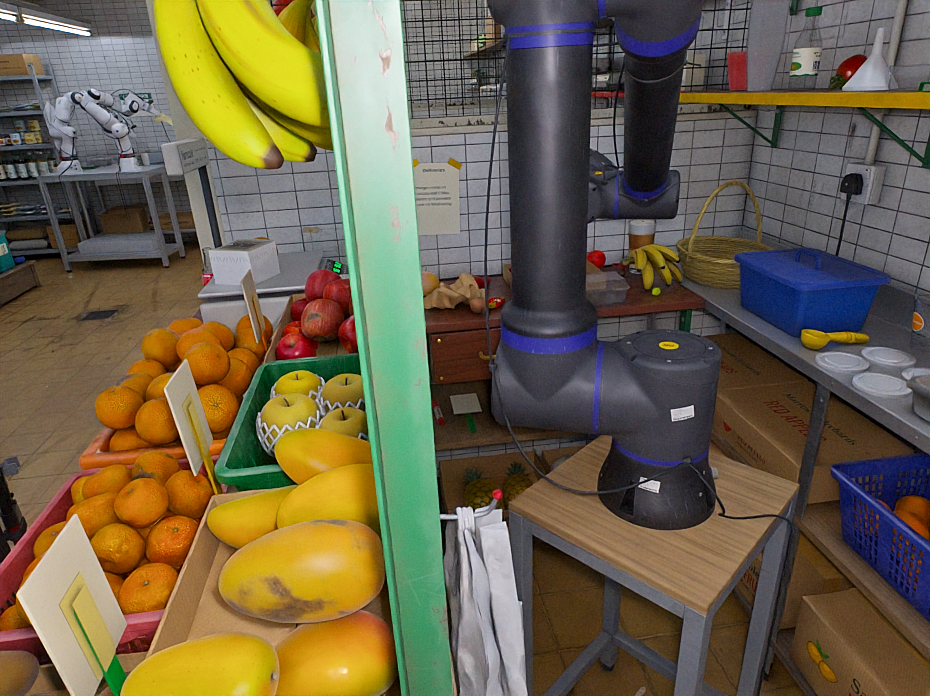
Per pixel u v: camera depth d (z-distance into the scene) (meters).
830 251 1.601
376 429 0.305
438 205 1.827
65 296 4.958
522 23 0.770
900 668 1.190
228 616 0.592
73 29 5.412
